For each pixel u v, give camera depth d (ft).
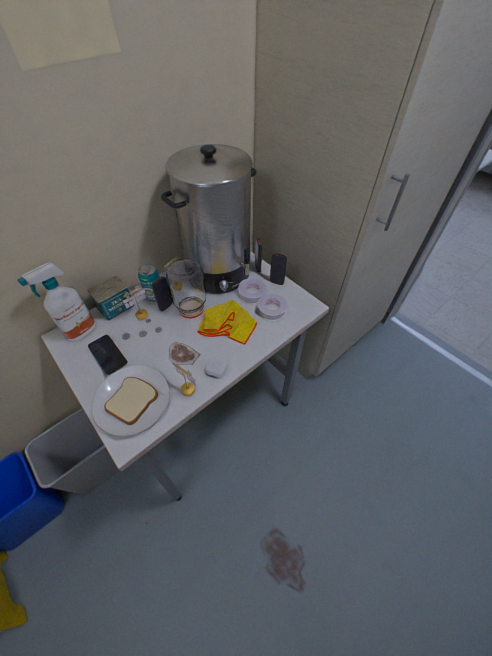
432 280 7.257
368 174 2.817
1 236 2.548
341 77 2.566
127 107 2.600
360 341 6.196
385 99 2.407
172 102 2.811
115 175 2.857
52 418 4.146
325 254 3.726
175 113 2.885
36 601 3.818
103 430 2.581
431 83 2.348
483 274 7.376
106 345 3.135
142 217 3.286
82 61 2.244
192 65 2.740
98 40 2.233
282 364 4.729
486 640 3.595
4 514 4.364
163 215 3.440
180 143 3.085
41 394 3.785
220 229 2.970
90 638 3.617
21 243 2.675
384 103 2.426
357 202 3.047
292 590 3.873
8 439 3.858
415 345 6.132
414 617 3.717
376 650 3.549
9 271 2.742
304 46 2.662
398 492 4.539
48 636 3.629
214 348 3.164
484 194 9.576
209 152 2.721
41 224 2.691
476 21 2.259
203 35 2.659
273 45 2.867
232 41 2.843
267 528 4.273
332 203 3.274
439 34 2.064
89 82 2.340
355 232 3.244
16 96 2.126
